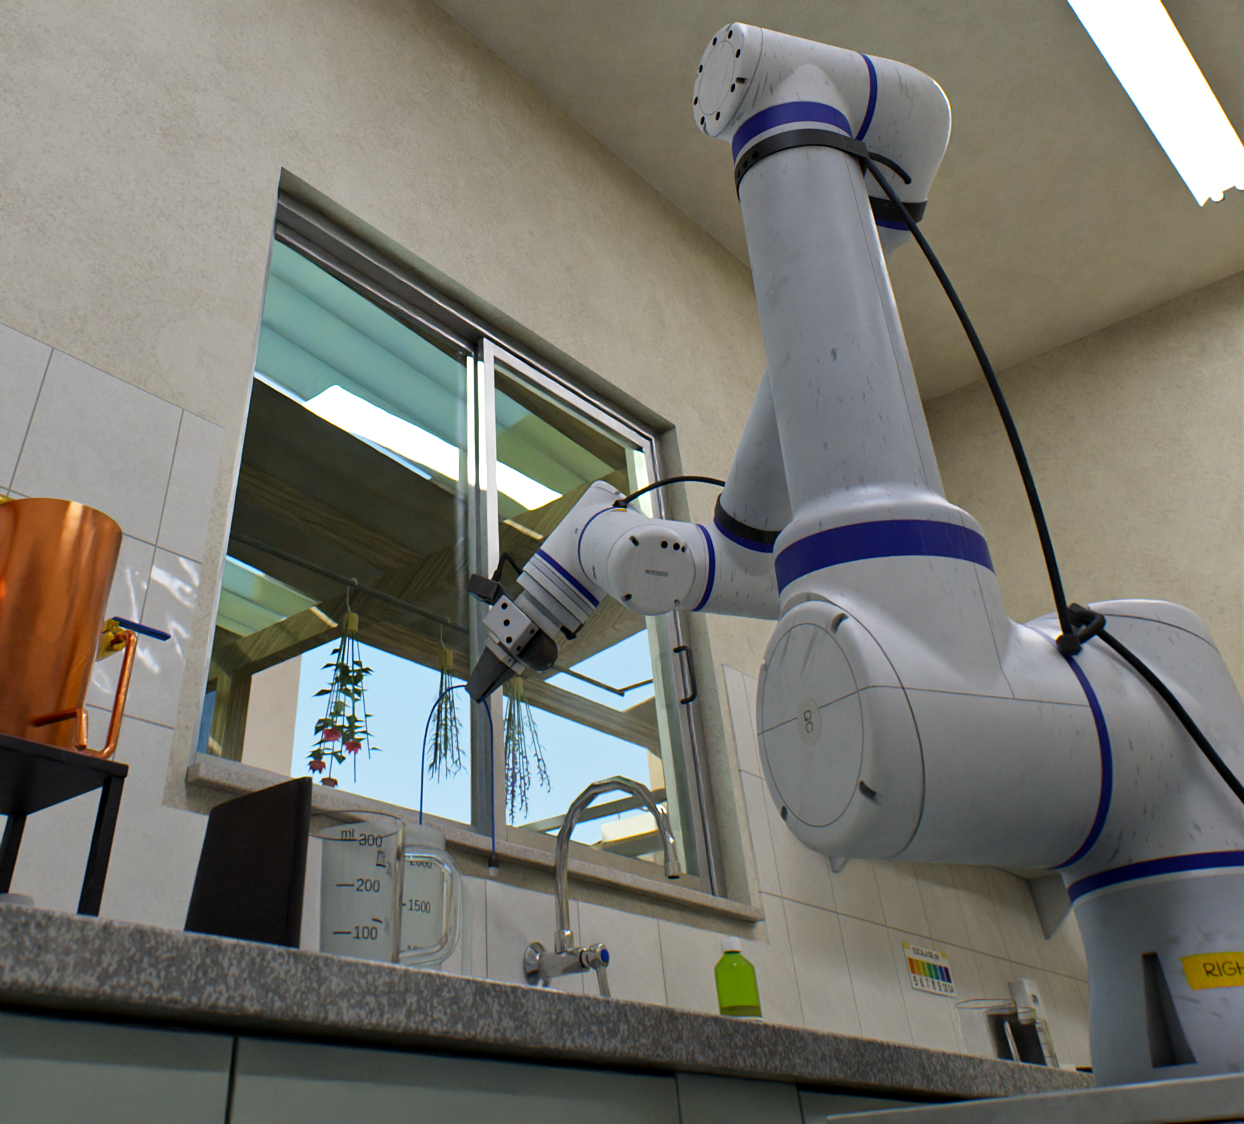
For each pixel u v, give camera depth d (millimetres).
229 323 1648
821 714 731
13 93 1548
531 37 2803
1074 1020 2629
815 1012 1894
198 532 1416
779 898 1976
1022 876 2789
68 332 1422
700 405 2739
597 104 2976
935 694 696
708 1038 750
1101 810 705
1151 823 713
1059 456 3661
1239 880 682
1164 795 717
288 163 1949
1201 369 3494
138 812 1182
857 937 2104
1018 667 731
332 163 2051
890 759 670
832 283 923
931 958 2267
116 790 844
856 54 1123
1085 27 2752
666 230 3130
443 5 2724
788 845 2079
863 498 798
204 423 1511
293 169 1952
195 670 1323
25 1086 470
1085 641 754
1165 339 3617
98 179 1590
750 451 1250
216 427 1523
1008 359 3904
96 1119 483
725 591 1259
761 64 1068
